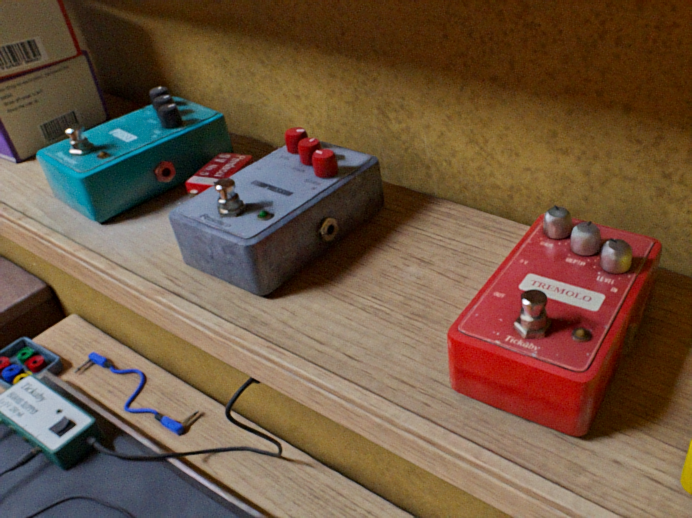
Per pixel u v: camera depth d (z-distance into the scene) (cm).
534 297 26.7
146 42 53.7
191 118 45.7
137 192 42.8
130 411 85.9
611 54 33.0
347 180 38.5
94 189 40.3
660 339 32.8
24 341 95.4
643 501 25.5
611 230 33.7
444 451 27.3
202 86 52.8
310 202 36.5
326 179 38.4
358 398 29.2
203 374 87.1
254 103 50.3
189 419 84.5
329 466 80.9
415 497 72.6
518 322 27.6
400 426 28.2
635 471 26.6
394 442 29.3
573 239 31.7
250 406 84.2
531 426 28.5
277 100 48.7
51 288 104.8
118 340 99.3
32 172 48.2
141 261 38.7
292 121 49.1
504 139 39.4
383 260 38.5
